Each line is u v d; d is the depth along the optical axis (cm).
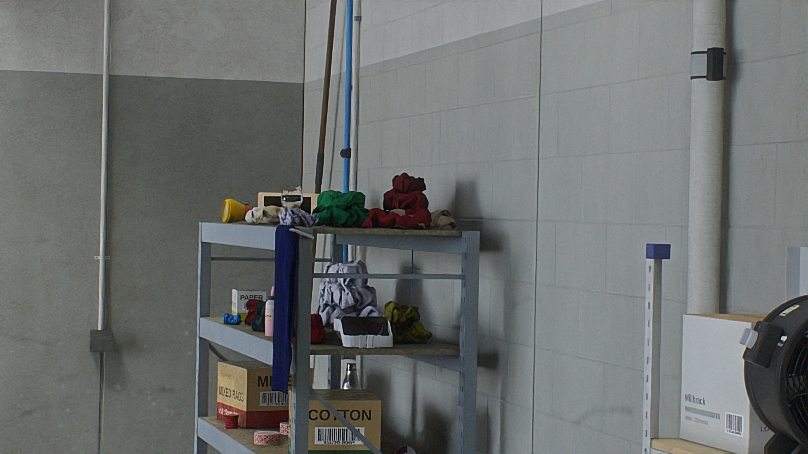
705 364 365.5
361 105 790.0
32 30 857.3
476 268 601.2
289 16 893.3
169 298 877.6
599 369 527.1
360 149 790.1
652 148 494.3
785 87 422.9
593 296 532.7
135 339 873.1
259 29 889.0
